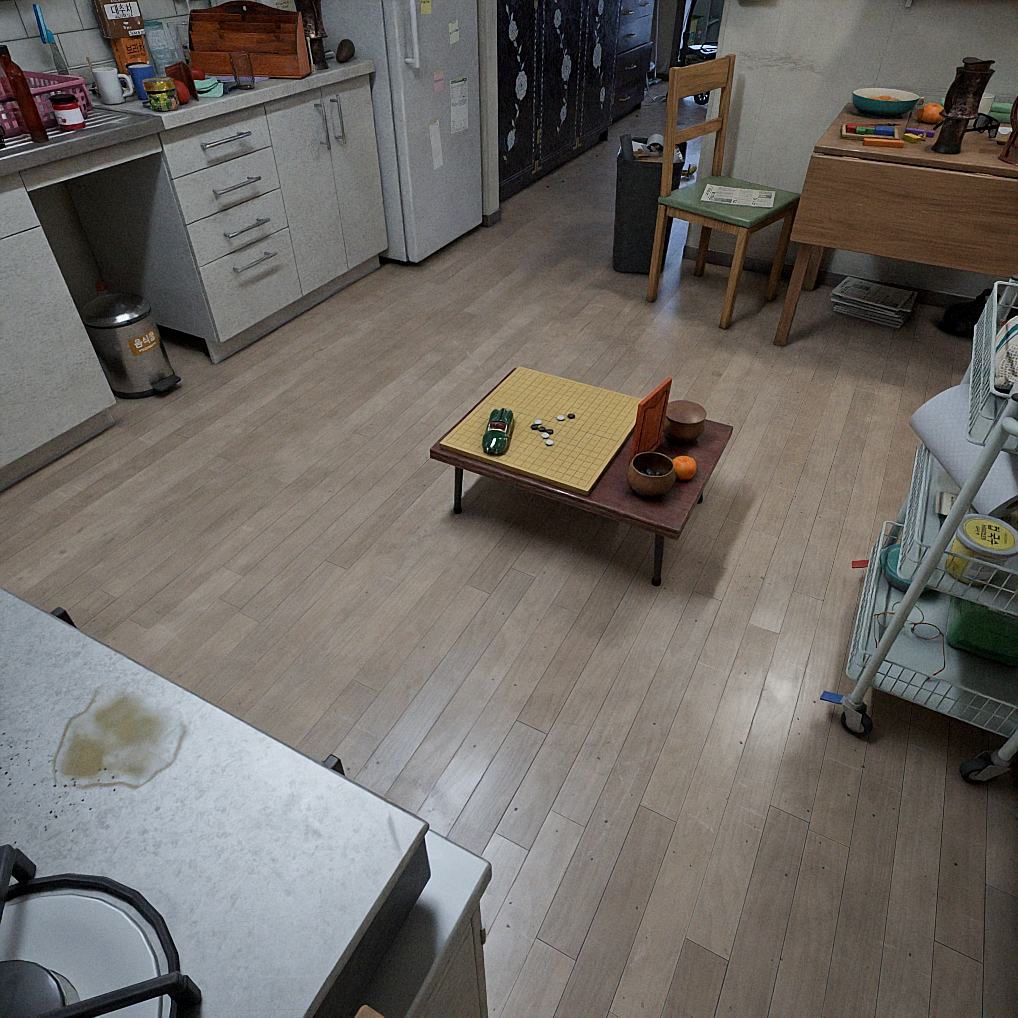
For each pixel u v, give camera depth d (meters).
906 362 2.695
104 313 2.317
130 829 0.535
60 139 1.901
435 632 1.709
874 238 2.357
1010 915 1.236
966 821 1.361
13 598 0.710
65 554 1.909
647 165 2.977
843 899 1.256
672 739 1.493
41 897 0.496
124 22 2.401
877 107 2.541
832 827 1.352
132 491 2.110
